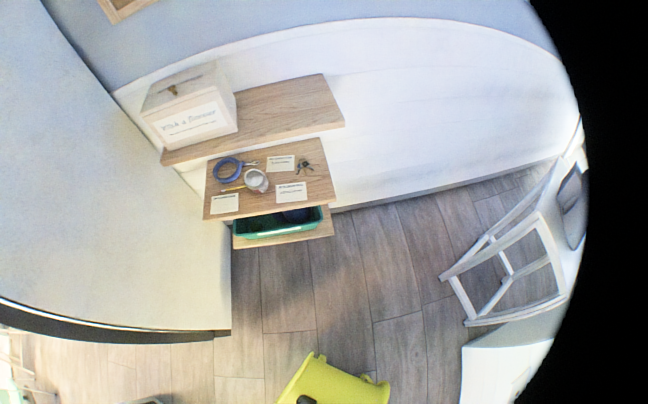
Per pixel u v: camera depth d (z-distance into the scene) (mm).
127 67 583
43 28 339
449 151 915
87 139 526
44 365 1323
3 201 277
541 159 882
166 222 841
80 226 468
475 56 467
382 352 929
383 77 623
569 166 647
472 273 931
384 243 1236
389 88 657
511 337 394
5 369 1169
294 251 1386
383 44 525
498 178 1105
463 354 667
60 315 356
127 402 858
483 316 649
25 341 1524
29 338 1535
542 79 360
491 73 497
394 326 981
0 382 917
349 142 890
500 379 283
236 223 1011
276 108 594
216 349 1193
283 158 857
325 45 551
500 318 495
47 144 398
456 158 960
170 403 1040
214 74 497
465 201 1154
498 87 537
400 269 1128
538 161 911
